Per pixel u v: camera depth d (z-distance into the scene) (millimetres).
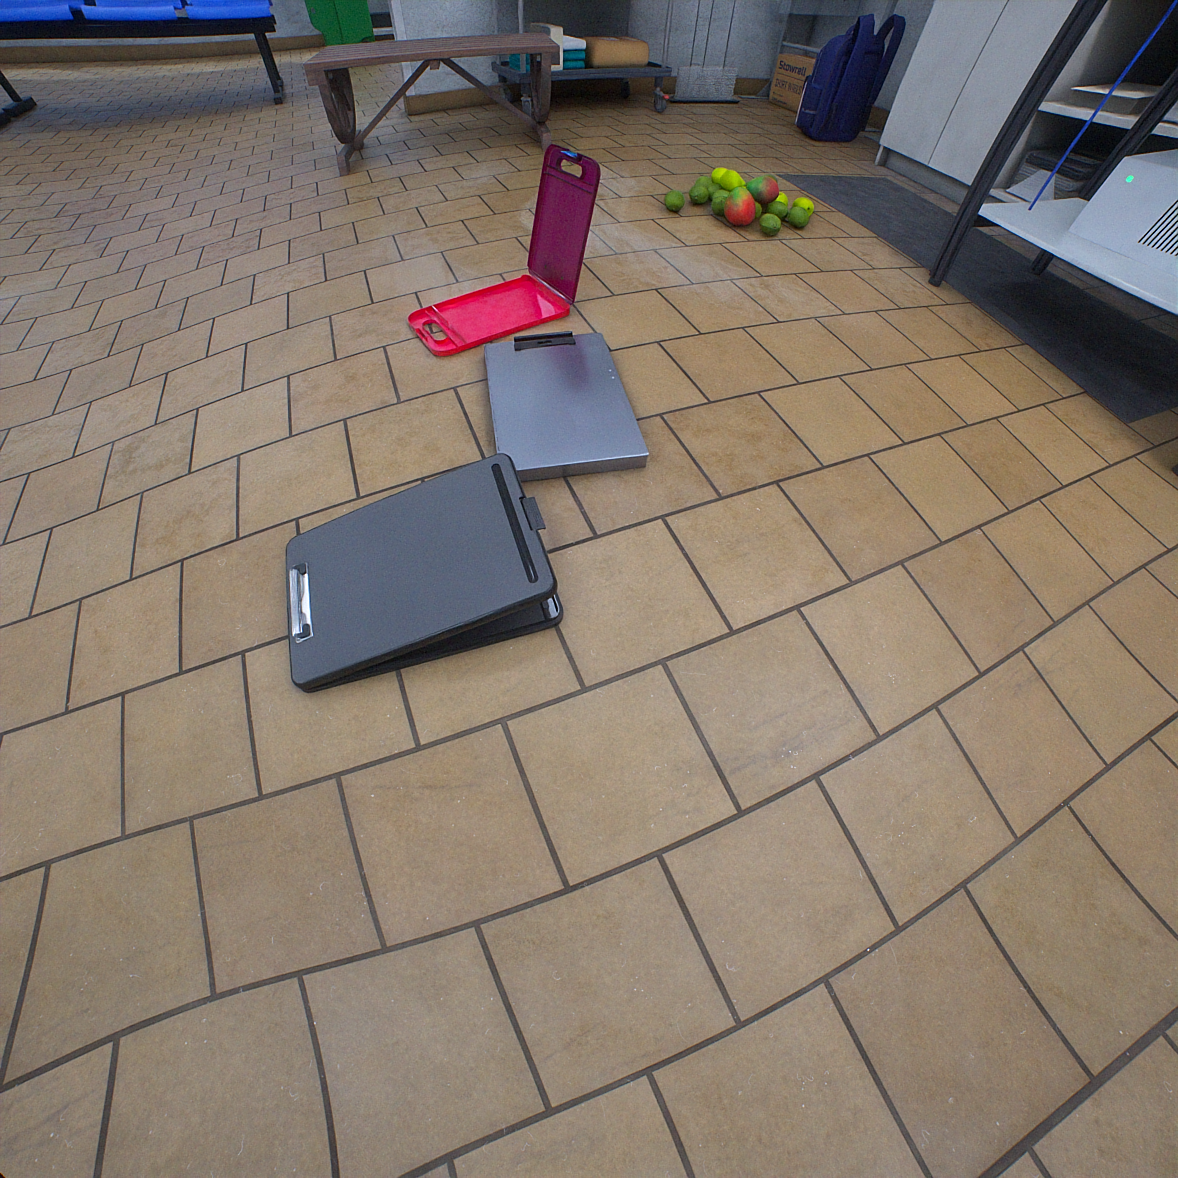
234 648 662
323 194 1623
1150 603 719
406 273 1211
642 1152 382
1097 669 653
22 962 442
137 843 513
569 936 496
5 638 653
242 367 1012
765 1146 384
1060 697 631
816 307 1154
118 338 1128
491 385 907
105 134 2465
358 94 2819
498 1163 376
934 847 534
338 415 913
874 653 673
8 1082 395
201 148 2210
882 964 468
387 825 553
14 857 494
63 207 1750
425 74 2198
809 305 1157
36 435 920
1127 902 488
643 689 647
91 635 662
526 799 575
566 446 825
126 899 479
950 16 1519
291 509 794
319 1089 400
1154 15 1318
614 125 2110
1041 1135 388
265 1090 397
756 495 818
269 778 572
